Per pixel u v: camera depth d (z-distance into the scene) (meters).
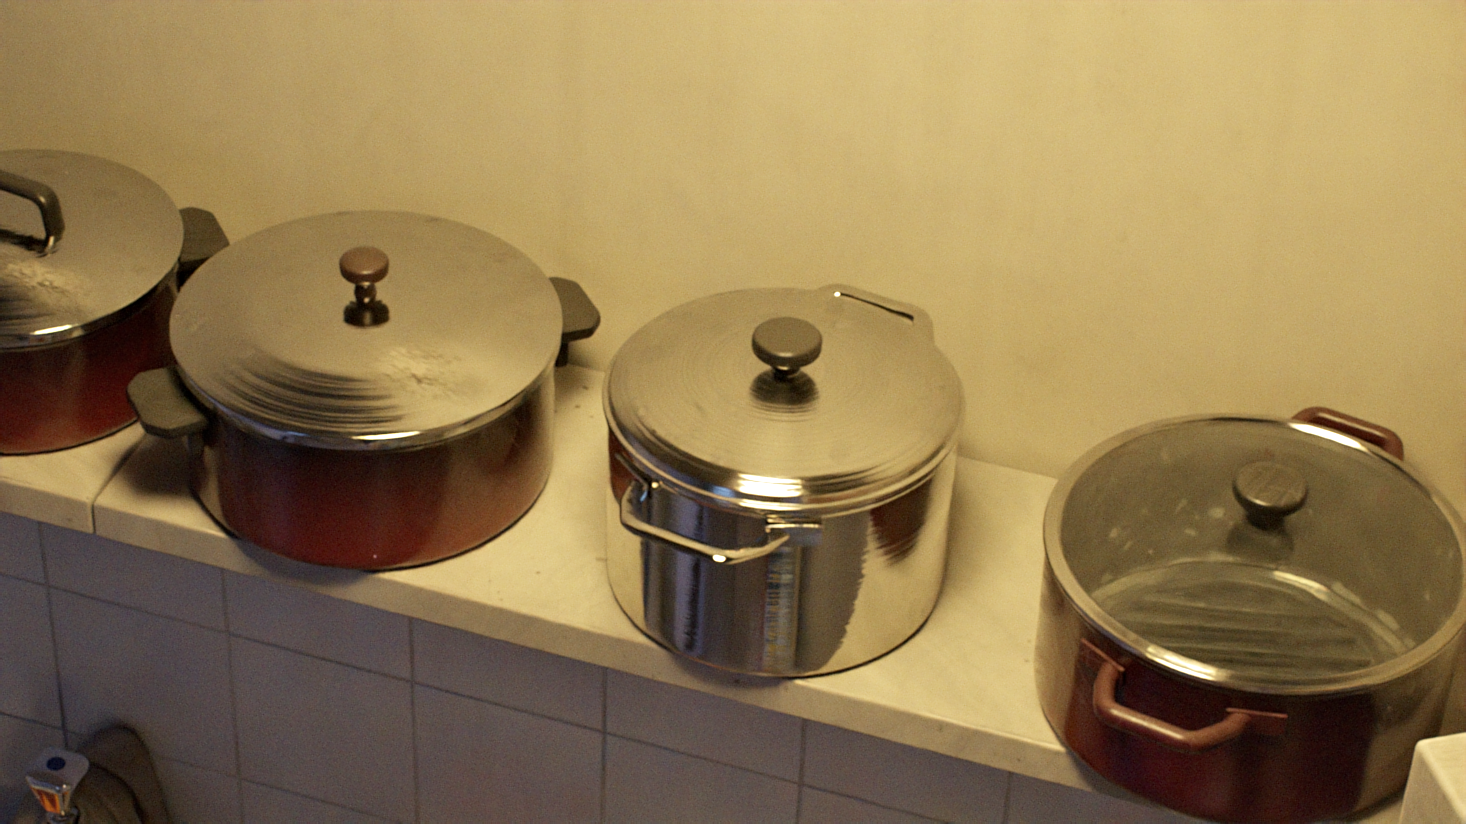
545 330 2.067
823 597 1.951
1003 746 1.966
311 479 2.008
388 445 1.985
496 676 2.440
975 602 2.054
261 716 2.551
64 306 2.084
